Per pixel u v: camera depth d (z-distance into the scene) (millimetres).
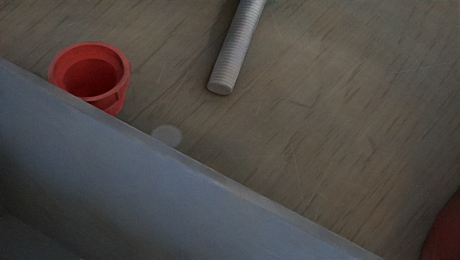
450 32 392
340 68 381
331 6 399
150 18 395
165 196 233
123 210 260
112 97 341
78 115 221
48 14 396
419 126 367
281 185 353
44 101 227
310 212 347
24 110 240
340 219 345
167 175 220
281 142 363
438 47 388
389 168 357
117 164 233
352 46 387
